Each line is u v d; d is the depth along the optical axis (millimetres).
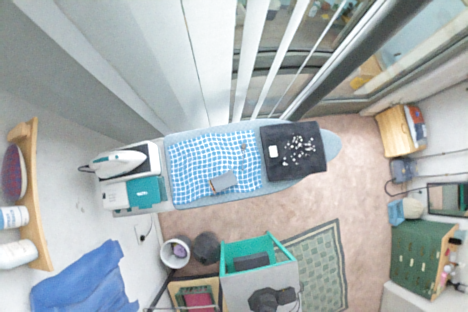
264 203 1753
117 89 508
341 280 1695
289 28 383
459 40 336
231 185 847
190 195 873
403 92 1144
